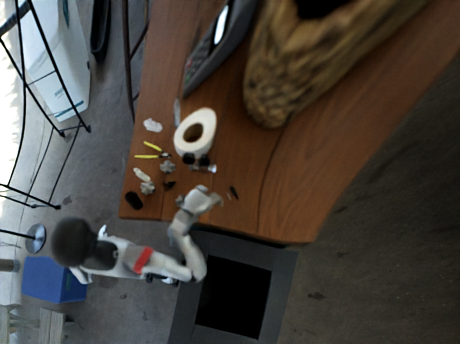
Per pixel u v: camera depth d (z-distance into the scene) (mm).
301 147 459
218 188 576
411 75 411
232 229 588
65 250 442
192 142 582
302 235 471
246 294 1082
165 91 603
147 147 668
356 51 402
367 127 425
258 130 493
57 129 1777
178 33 578
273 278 591
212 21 539
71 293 1744
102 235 996
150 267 565
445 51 402
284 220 487
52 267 1620
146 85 633
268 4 442
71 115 1813
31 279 1758
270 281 601
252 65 466
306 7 442
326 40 380
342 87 438
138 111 658
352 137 431
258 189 509
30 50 1499
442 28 404
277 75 424
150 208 715
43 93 1658
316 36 381
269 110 459
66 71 1485
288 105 440
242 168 521
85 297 1987
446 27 403
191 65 545
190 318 774
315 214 455
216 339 732
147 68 627
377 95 422
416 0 389
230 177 545
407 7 392
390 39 421
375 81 424
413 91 409
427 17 410
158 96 616
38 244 2201
